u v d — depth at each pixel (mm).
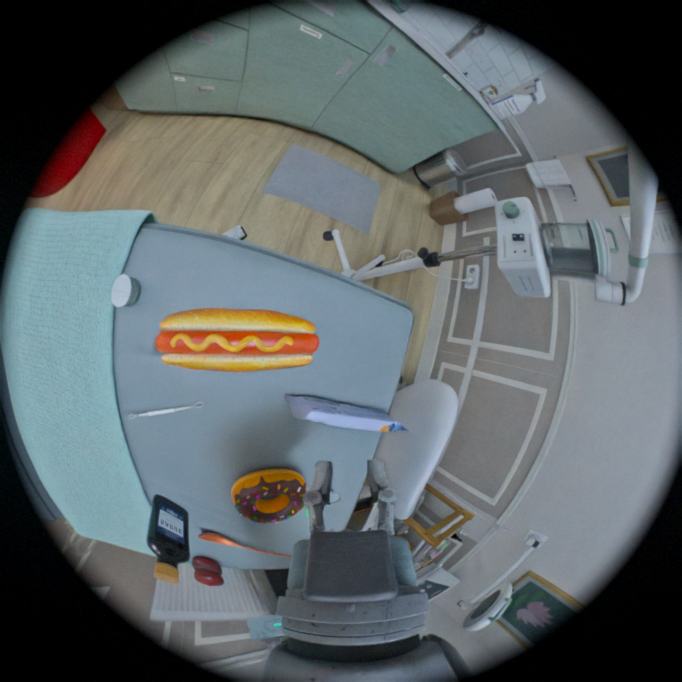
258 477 197
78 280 60
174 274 149
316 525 88
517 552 318
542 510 366
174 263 146
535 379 667
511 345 813
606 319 316
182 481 168
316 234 890
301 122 601
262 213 754
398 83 256
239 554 208
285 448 233
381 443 538
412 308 1237
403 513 417
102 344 101
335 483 280
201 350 136
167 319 124
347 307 247
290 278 210
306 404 200
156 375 151
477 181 1008
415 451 428
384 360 284
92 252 67
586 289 423
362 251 1018
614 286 89
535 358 686
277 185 746
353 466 291
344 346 251
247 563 216
